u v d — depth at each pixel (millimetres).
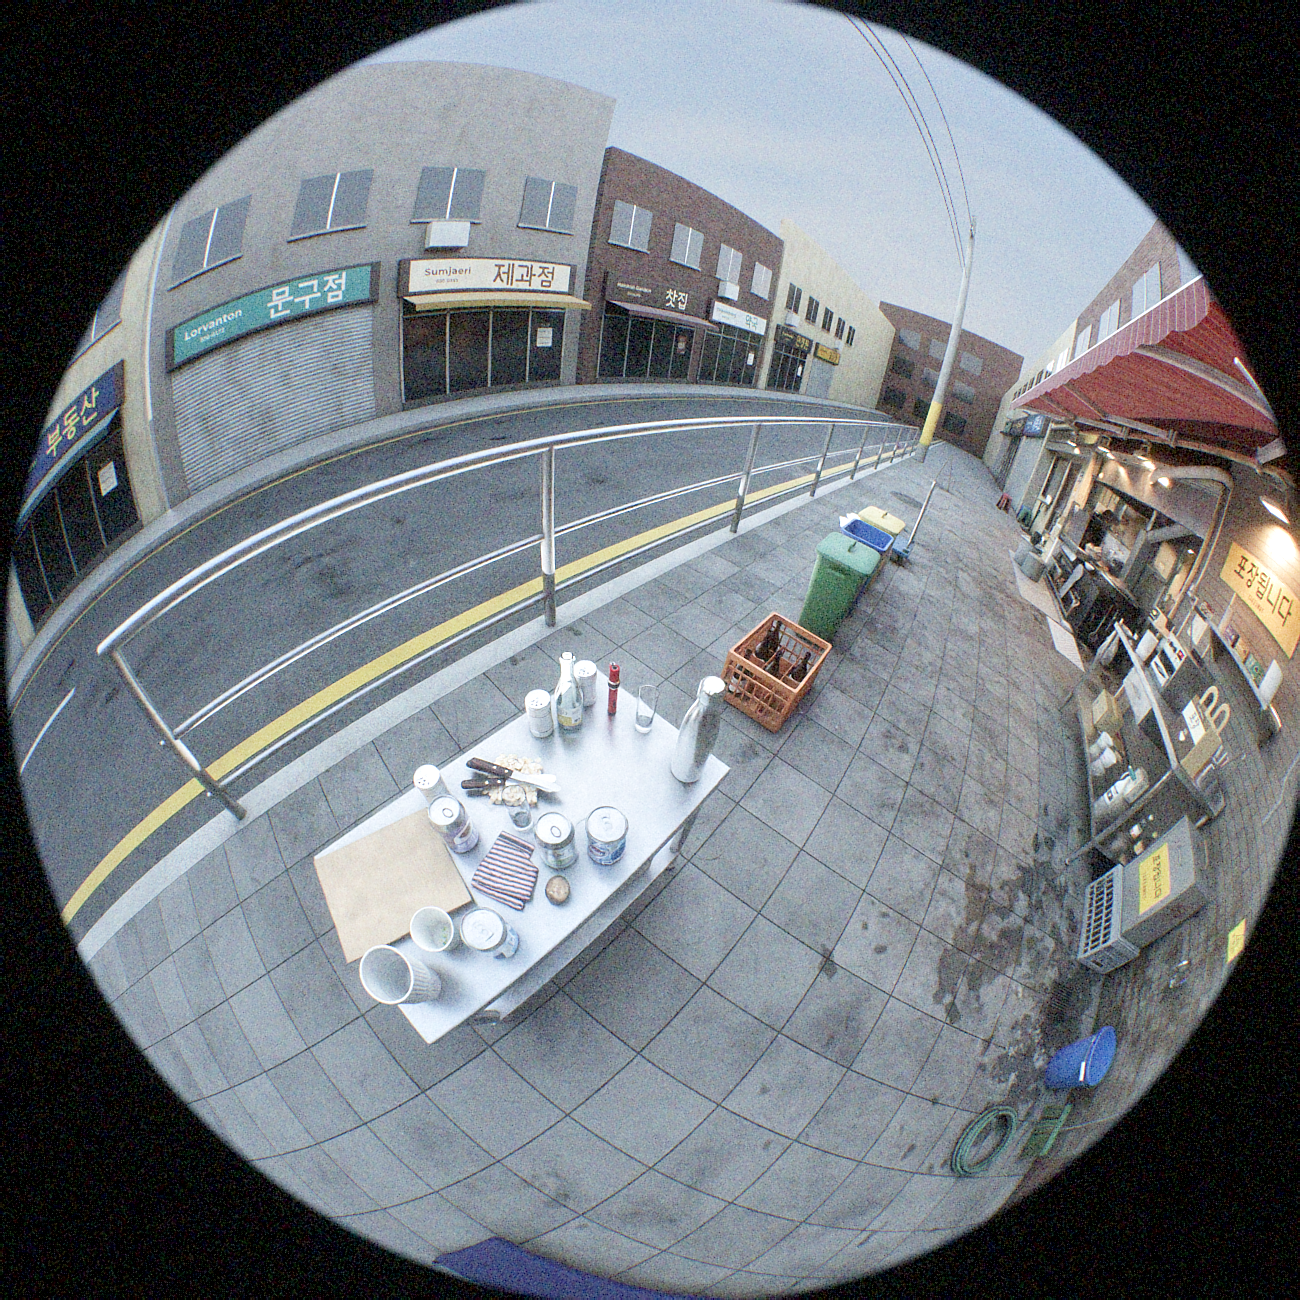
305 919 801
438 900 538
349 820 1126
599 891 623
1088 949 741
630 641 2059
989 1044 632
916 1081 608
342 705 1271
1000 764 1690
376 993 321
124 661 415
